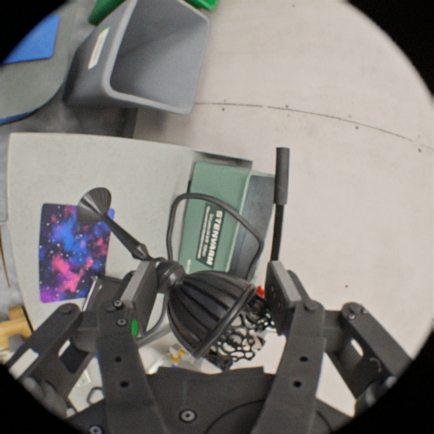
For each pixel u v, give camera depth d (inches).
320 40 17.32
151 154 15.43
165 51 25.18
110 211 14.01
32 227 9.88
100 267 14.45
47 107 26.12
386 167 16.05
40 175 9.59
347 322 2.55
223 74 25.54
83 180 11.92
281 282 3.76
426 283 13.42
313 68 18.78
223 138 26.73
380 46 13.09
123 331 2.58
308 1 16.28
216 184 17.36
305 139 20.88
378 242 17.20
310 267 21.86
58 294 11.96
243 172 16.12
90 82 18.33
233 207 16.67
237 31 23.18
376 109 15.64
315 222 21.24
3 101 13.43
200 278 4.54
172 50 24.51
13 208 8.65
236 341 3.74
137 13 18.41
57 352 2.11
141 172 15.25
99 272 14.47
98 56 17.36
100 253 14.19
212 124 27.44
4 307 26.13
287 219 23.08
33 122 25.12
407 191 14.86
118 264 15.86
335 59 16.98
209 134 27.87
